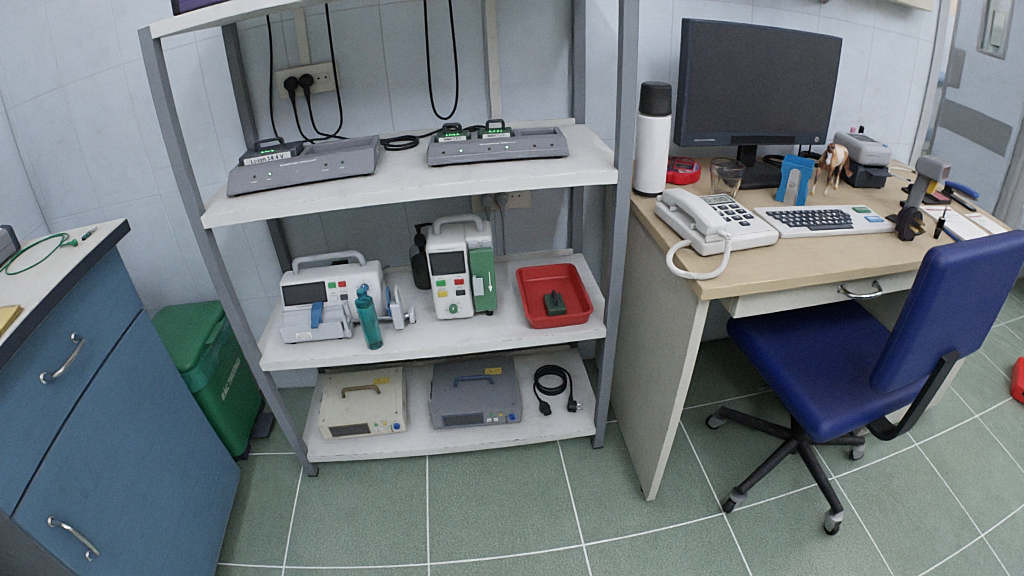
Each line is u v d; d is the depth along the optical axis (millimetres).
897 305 1097
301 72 1043
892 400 853
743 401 1489
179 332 1160
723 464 1287
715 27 954
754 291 790
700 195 1096
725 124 1093
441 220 1061
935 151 2217
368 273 1115
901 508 1049
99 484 624
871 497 1105
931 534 953
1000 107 1666
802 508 1123
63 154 1017
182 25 629
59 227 1130
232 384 1305
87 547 544
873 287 882
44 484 490
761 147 1348
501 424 1348
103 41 889
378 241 1356
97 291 710
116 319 763
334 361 1064
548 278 1298
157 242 1234
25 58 833
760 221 902
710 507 1172
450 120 1197
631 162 897
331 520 1172
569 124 1195
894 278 879
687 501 1196
